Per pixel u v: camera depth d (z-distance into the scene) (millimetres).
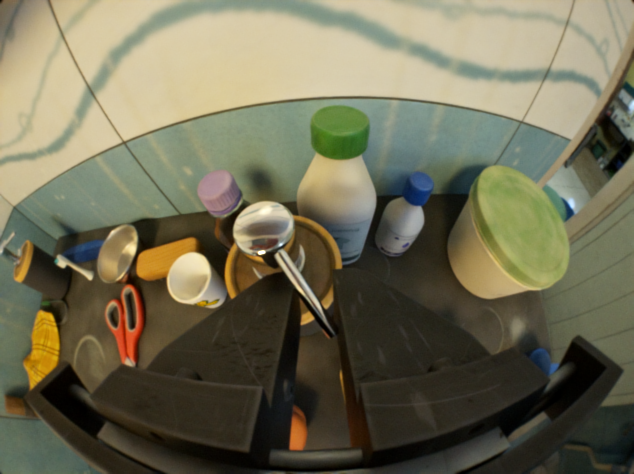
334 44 126
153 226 284
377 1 93
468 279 210
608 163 1364
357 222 169
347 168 127
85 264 257
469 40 107
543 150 200
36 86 61
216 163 222
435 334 51
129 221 292
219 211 160
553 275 127
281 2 93
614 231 360
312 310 79
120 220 285
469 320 208
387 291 77
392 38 119
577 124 142
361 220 168
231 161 223
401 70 143
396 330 55
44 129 105
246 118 179
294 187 271
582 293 535
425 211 278
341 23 110
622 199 309
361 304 70
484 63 122
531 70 110
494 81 135
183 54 113
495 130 187
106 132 150
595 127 853
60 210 227
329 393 185
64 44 52
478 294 213
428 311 62
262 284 90
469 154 225
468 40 107
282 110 177
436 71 140
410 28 109
